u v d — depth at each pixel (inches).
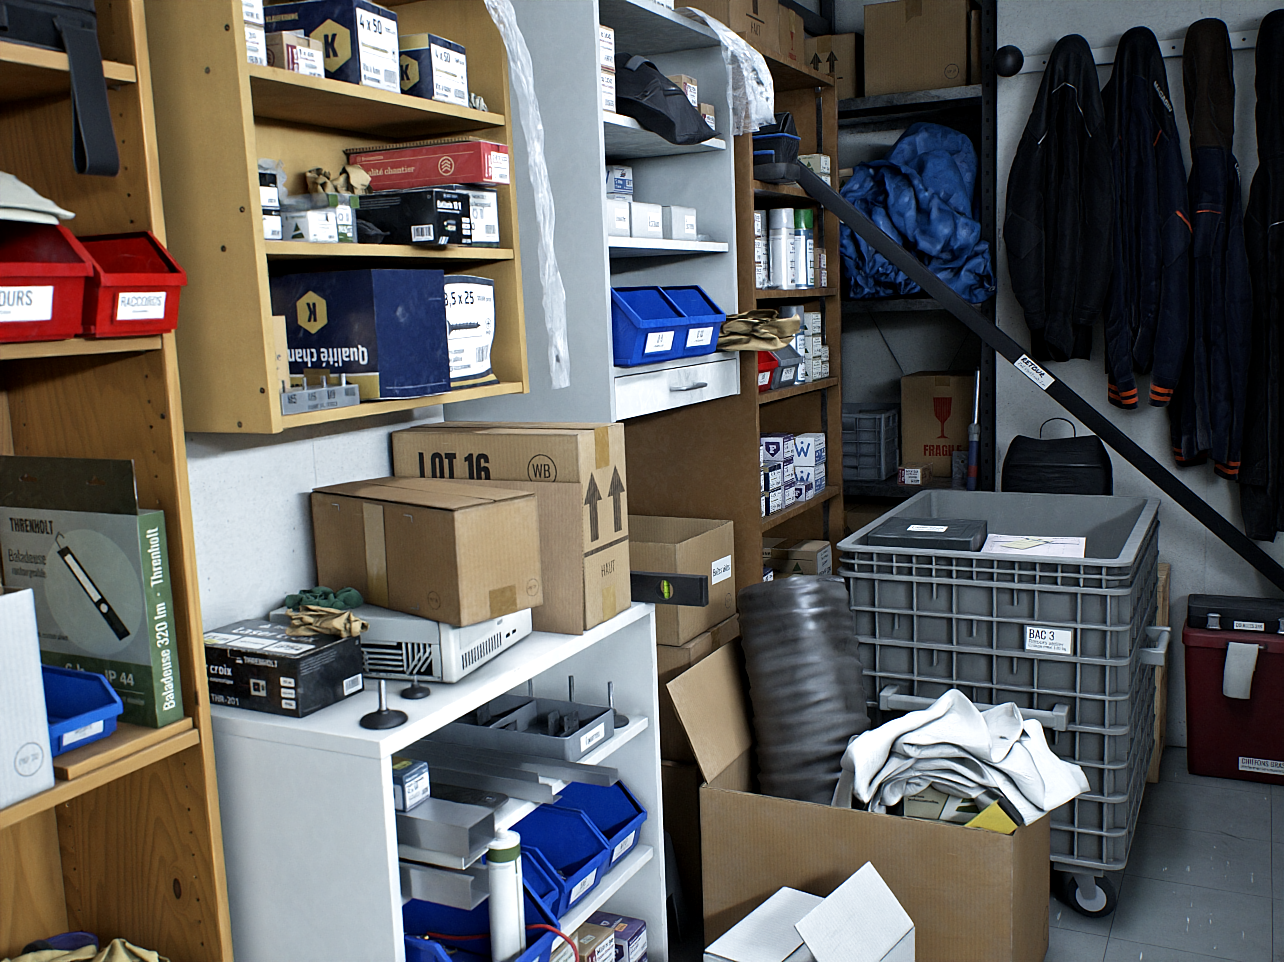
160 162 61.52
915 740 85.87
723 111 105.36
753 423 110.46
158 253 58.99
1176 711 138.24
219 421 62.36
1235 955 95.79
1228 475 126.23
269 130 72.45
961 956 84.13
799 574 127.80
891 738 89.07
